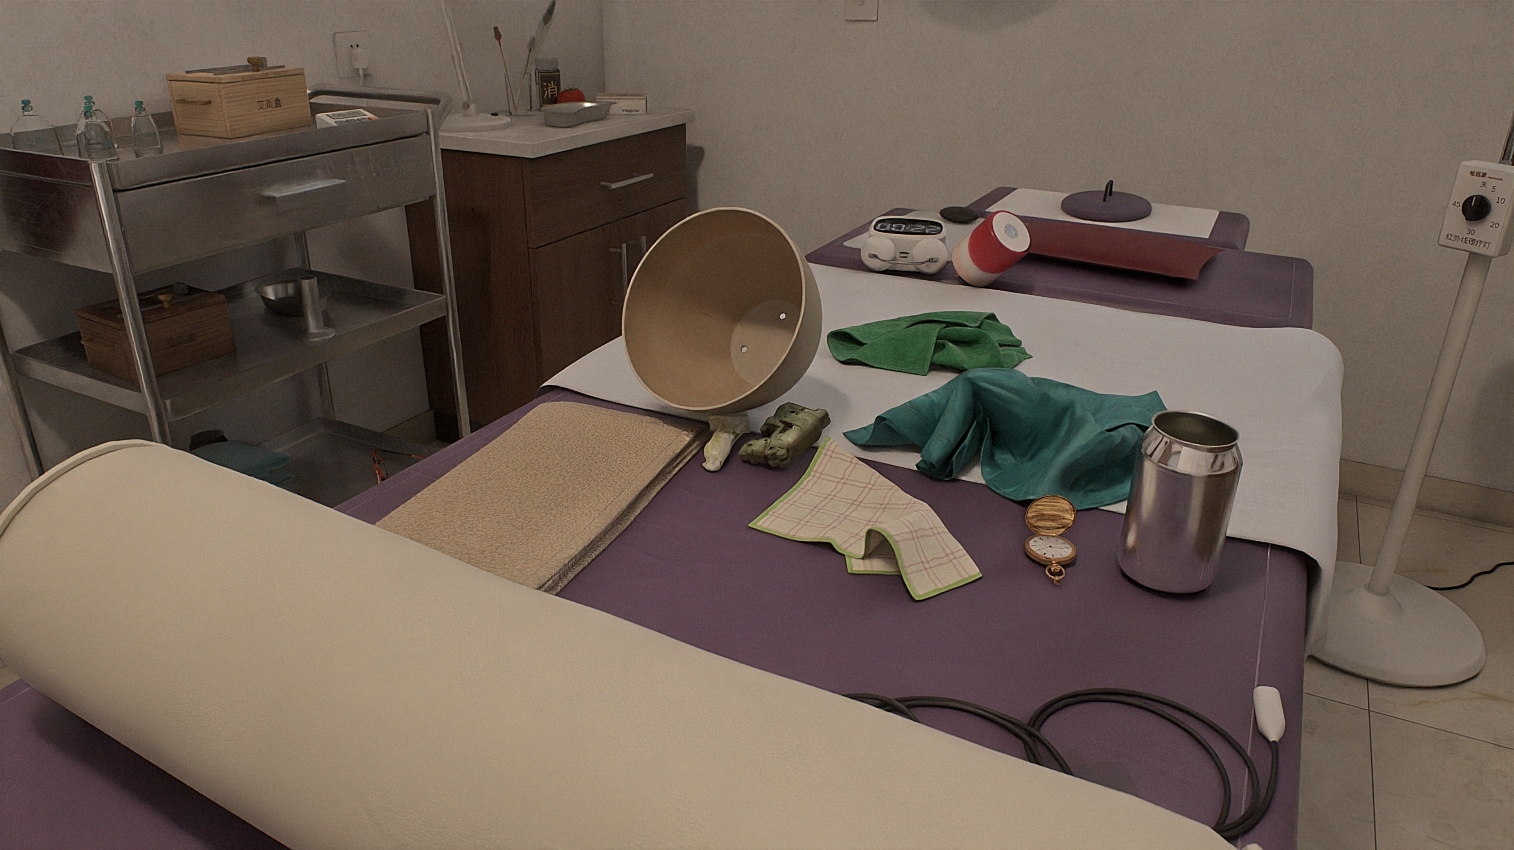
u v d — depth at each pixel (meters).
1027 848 0.308
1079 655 0.622
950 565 0.702
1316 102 2.044
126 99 1.647
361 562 0.451
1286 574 0.711
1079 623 0.653
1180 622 0.655
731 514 0.778
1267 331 1.174
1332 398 1.022
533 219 2.089
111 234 1.251
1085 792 0.337
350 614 0.420
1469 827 1.374
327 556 0.456
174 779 0.513
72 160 1.266
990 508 0.792
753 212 0.863
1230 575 0.707
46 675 0.486
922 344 1.055
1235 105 2.115
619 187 2.339
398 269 2.265
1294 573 0.716
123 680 0.448
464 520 0.735
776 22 2.513
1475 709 1.602
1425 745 1.526
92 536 0.486
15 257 1.543
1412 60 1.942
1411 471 1.679
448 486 0.782
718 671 0.392
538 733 0.364
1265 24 2.036
